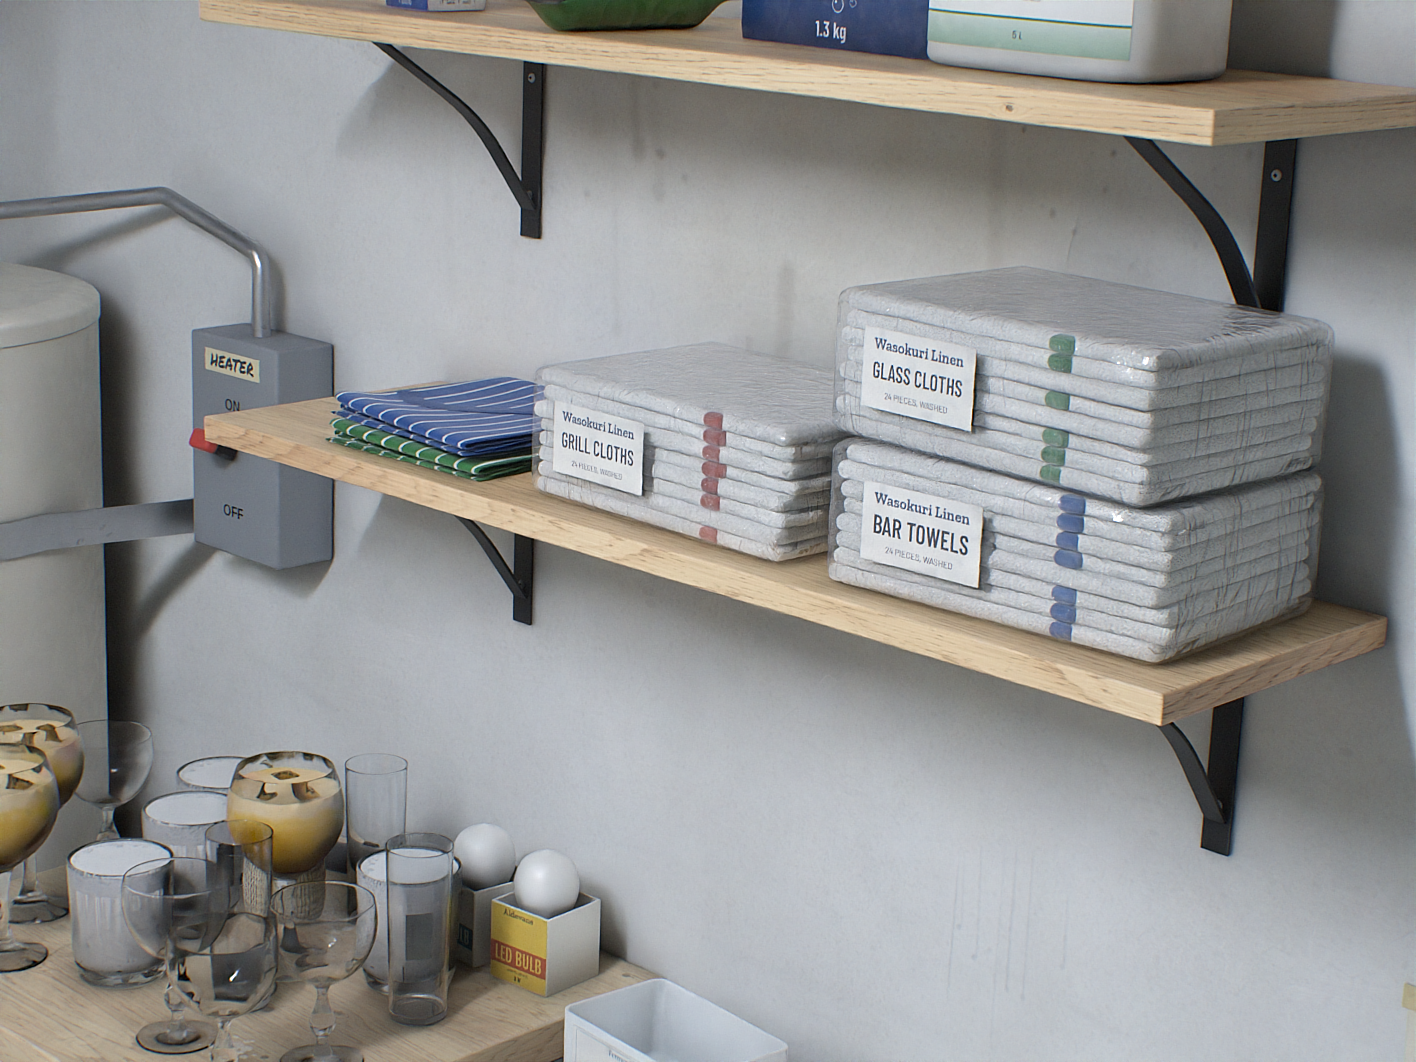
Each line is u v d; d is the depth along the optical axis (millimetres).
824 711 2249
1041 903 2120
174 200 2698
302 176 2619
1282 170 1853
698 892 2395
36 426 2638
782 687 2279
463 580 2551
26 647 2679
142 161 2802
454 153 2458
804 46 1923
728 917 2373
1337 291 1844
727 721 2332
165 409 2848
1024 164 2011
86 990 2368
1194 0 1721
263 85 2638
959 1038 2205
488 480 2143
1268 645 1777
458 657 2575
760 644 2289
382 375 2584
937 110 1715
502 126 2407
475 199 2448
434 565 2577
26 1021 2303
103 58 2820
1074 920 2099
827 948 2293
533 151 2376
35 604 2679
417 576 2598
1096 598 1739
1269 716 1941
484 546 2445
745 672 2307
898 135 2091
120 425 2913
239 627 2820
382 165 2532
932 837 2188
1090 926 2089
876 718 2210
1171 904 2031
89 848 2400
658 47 1878
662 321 2306
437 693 2607
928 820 2188
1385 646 1865
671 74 1873
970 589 1805
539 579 2474
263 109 2645
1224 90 1699
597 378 2051
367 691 2684
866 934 2259
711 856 2375
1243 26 1861
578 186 2351
